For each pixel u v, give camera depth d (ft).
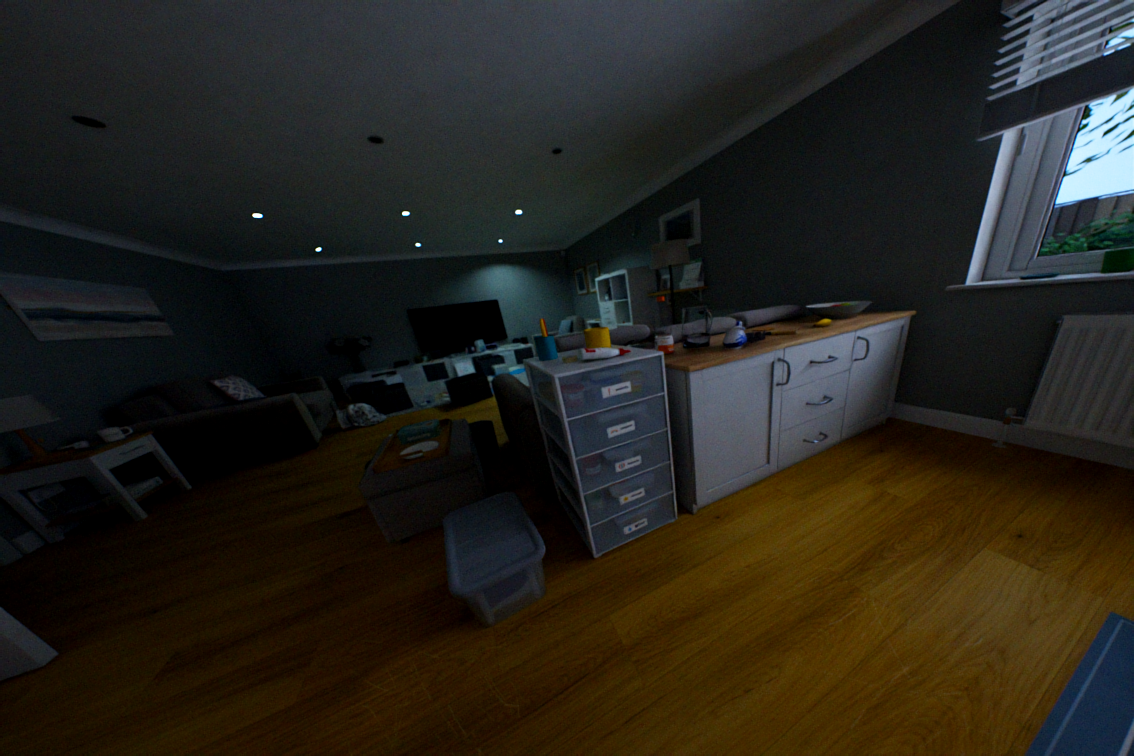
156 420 6.812
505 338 17.384
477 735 2.193
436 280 15.479
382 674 2.662
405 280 14.947
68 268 7.155
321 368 14.484
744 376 3.709
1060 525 3.211
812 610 2.716
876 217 5.305
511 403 4.729
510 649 2.725
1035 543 3.054
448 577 2.771
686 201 8.842
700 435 3.619
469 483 4.299
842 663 2.323
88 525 5.879
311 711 2.465
